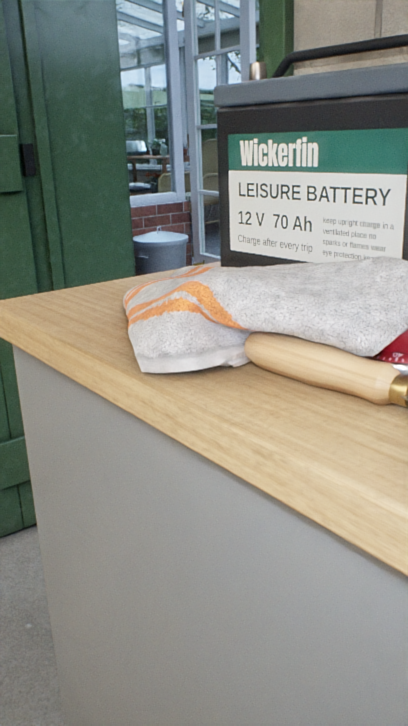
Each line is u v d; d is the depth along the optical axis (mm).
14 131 1587
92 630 659
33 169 1664
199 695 496
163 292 480
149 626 543
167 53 4357
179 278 525
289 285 418
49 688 1335
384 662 323
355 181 533
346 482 291
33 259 1694
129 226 1869
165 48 4362
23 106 1613
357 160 526
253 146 610
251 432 342
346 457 312
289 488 323
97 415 532
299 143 568
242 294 409
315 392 391
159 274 738
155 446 464
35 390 636
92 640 666
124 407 449
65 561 678
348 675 347
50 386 601
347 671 347
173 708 541
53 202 1705
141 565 528
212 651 464
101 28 1682
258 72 624
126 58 8746
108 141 1768
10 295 1680
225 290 412
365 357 405
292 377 404
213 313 416
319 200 565
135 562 537
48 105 1649
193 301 419
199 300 417
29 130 1636
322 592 349
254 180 619
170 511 467
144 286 540
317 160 557
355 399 378
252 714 438
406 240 510
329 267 443
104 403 516
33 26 1571
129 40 8435
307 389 396
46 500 684
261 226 627
